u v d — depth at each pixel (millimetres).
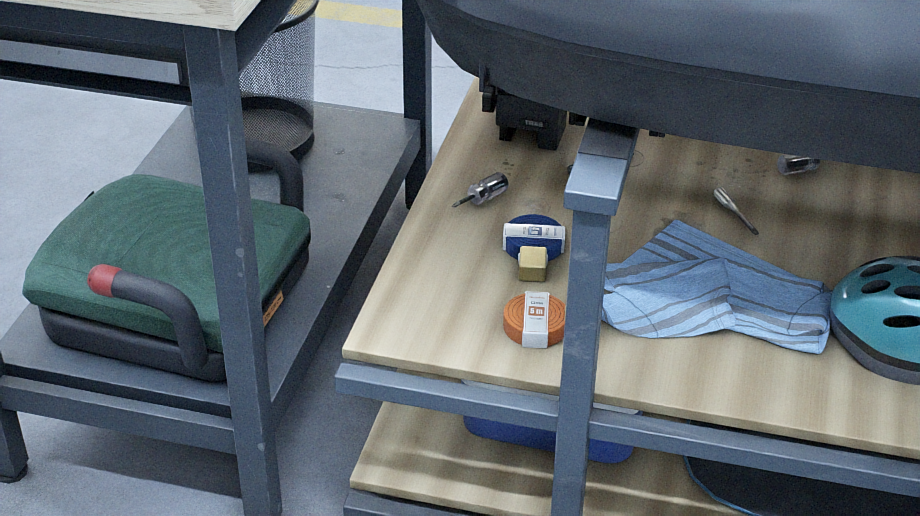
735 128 1531
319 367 2324
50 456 2150
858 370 1794
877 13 1383
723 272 1920
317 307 2118
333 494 2094
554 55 1539
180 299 1857
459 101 3025
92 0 1484
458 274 1947
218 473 2126
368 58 3174
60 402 1977
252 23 1798
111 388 1983
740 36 1422
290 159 2134
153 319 1941
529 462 2001
